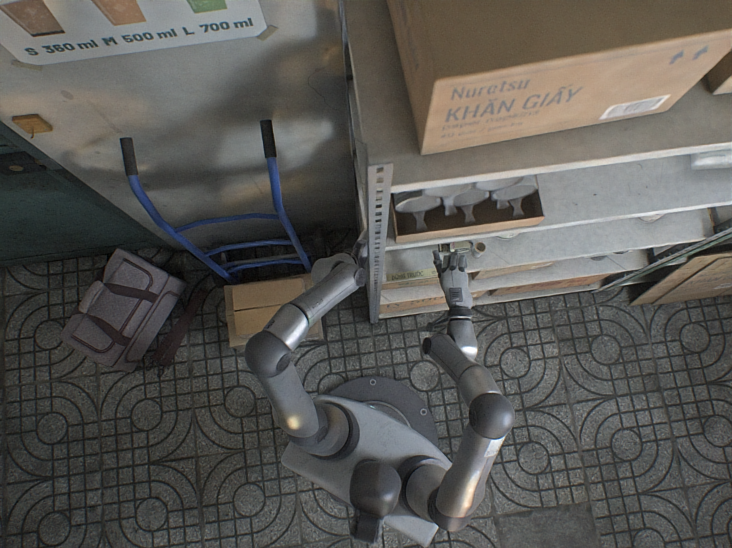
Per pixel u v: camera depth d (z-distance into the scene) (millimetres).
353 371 2508
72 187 1863
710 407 2477
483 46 698
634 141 908
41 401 2479
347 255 1443
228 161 1763
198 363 2514
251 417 2466
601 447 2442
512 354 2524
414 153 904
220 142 1633
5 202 1920
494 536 2368
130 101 1364
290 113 1526
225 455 2434
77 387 2492
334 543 2362
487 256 1671
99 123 1442
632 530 2373
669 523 2379
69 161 1619
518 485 2410
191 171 1797
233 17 1122
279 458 2431
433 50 696
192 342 2533
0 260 2507
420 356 2522
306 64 1316
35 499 2396
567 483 2412
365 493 955
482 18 706
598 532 2372
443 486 1380
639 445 2444
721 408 2477
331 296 1294
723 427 2460
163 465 2425
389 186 877
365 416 1677
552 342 2535
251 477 2415
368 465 995
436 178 895
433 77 695
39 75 1219
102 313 2293
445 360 1381
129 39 1142
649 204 1285
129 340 2329
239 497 2398
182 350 2526
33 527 2373
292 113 1528
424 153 894
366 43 944
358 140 1316
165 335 2539
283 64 1303
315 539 2365
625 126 914
